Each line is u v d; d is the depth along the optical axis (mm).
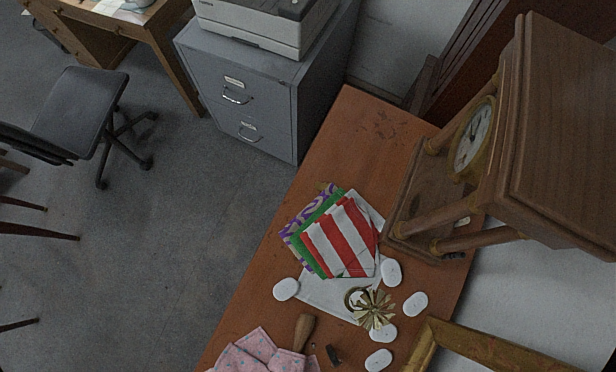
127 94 1611
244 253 1345
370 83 1572
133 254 1323
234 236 1368
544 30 241
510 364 310
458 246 420
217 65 892
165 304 1254
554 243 226
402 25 1107
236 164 1479
